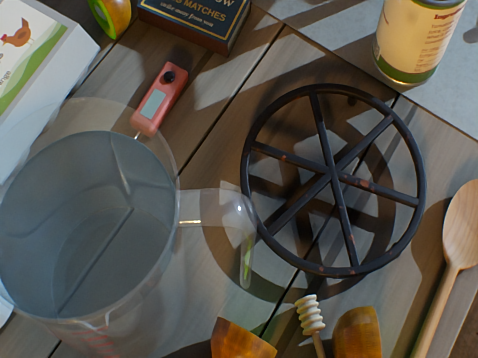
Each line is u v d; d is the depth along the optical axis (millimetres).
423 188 517
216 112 574
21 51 520
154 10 603
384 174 544
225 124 570
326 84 565
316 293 497
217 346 436
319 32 613
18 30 530
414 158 532
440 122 567
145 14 611
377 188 518
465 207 521
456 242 508
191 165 551
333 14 623
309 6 628
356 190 537
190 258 513
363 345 425
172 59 602
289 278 504
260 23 620
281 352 477
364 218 526
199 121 570
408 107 574
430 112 572
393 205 531
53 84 527
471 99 576
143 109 560
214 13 601
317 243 515
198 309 494
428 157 551
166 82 573
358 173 545
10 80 507
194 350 480
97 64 604
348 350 430
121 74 595
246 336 429
